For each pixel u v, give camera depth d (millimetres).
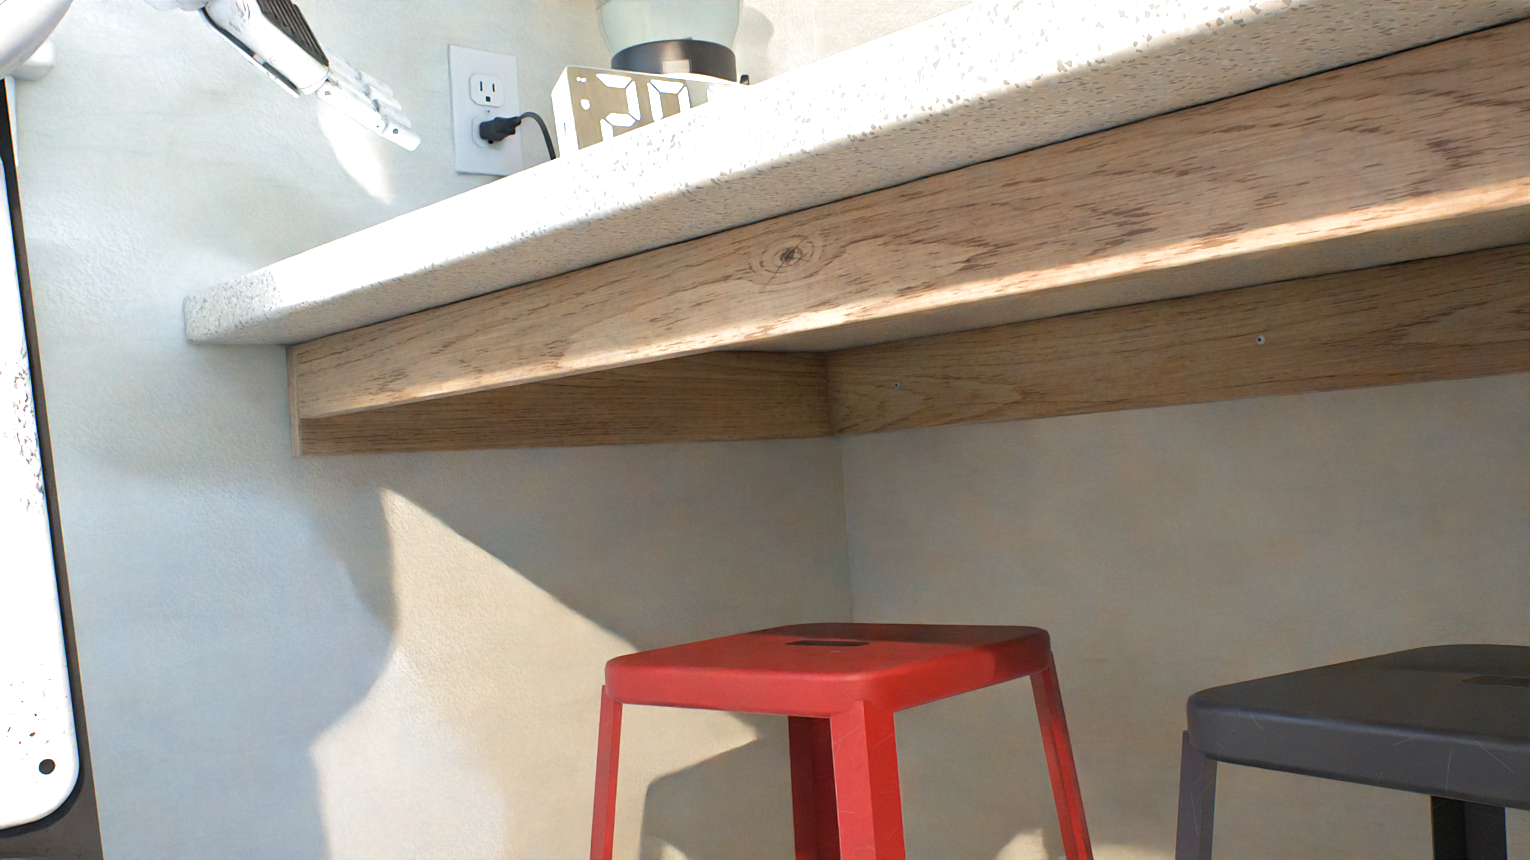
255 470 1157
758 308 746
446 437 1244
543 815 1310
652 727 1396
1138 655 1313
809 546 1548
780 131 612
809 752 1258
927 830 1509
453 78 1293
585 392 1342
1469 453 1092
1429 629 1118
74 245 1078
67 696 566
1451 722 635
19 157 1057
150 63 1124
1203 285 1162
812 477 1557
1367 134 507
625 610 1384
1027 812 1411
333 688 1187
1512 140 471
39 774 558
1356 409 1156
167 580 1106
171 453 1114
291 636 1167
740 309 756
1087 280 596
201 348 1135
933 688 963
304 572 1178
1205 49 482
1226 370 1199
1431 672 774
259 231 1172
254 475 1156
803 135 602
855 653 1017
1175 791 1288
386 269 874
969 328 1396
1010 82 522
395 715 1222
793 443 1542
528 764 1303
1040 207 612
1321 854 1188
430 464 1259
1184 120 560
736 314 759
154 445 1106
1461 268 1057
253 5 901
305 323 1040
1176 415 1278
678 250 793
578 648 1346
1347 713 672
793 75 606
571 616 1344
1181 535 1277
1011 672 1037
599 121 810
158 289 1116
